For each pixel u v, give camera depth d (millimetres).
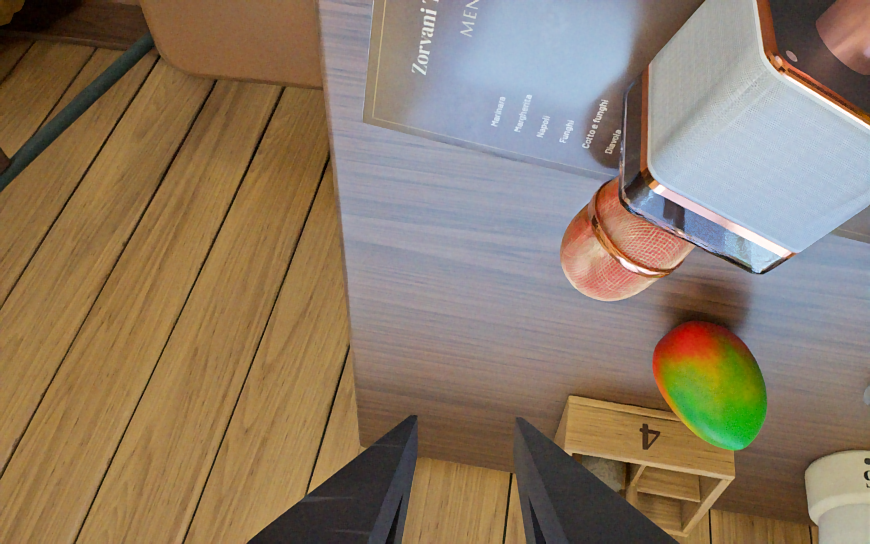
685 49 346
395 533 150
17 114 1171
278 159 1141
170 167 1121
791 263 495
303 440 870
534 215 497
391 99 432
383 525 136
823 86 285
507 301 573
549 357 622
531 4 374
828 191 320
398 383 694
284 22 761
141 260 1014
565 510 132
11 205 1060
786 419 637
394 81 422
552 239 512
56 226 1042
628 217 385
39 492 820
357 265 568
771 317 540
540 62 398
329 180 1120
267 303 982
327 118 463
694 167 321
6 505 810
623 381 632
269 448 863
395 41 402
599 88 405
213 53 804
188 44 800
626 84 400
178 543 797
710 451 635
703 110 309
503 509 833
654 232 383
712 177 323
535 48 392
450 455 791
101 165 1114
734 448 514
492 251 531
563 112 420
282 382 914
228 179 1111
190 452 856
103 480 837
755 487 737
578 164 447
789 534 833
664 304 547
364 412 747
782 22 298
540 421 706
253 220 1066
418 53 405
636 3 365
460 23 388
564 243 427
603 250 401
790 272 502
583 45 387
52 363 915
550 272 539
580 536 125
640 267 395
